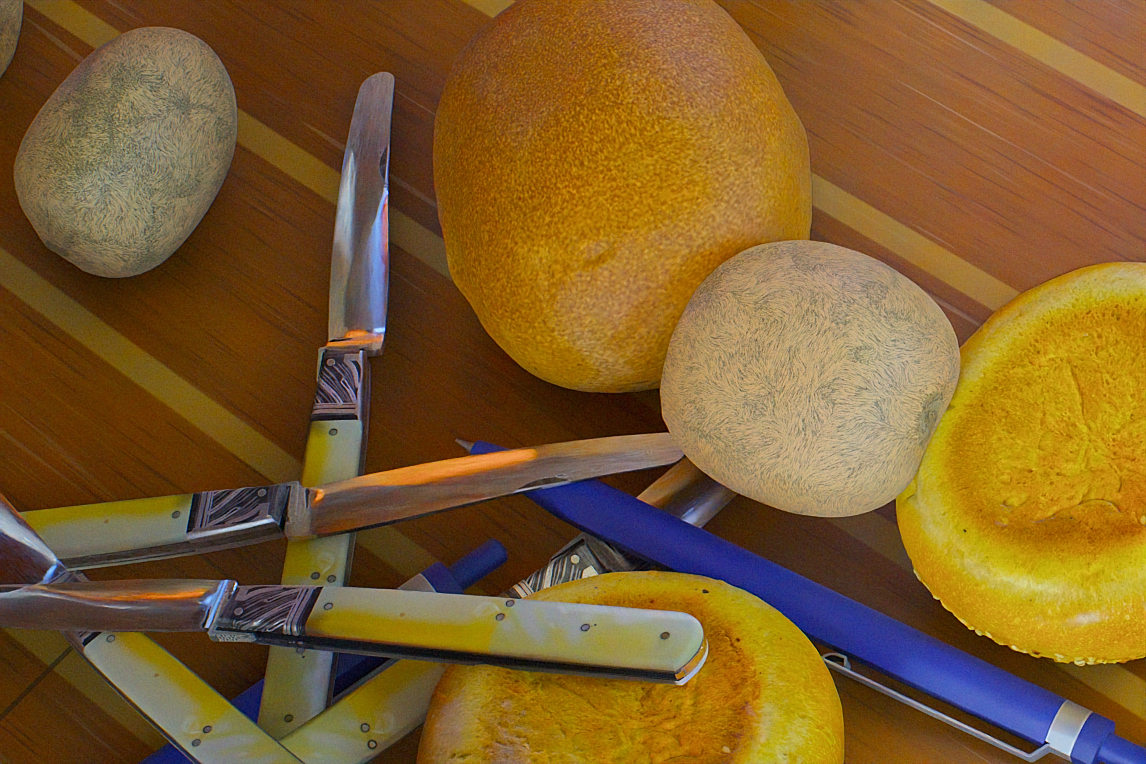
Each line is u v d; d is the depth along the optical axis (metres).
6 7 0.681
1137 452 0.584
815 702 0.563
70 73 0.644
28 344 0.655
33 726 0.601
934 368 0.581
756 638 0.569
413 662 0.584
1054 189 0.667
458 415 0.640
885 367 0.575
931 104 0.682
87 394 0.646
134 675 0.576
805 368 0.571
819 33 0.695
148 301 0.660
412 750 0.595
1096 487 0.582
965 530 0.581
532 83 0.616
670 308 0.601
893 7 0.698
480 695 0.561
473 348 0.649
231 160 0.658
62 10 0.710
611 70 0.610
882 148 0.675
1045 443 0.589
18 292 0.663
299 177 0.678
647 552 0.599
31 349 0.654
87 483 0.633
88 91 0.632
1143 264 0.606
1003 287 0.653
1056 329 0.598
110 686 0.583
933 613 0.609
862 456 0.573
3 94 0.696
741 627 0.571
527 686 0.564
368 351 0.637
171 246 0.648
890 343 0.576
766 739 0.553
